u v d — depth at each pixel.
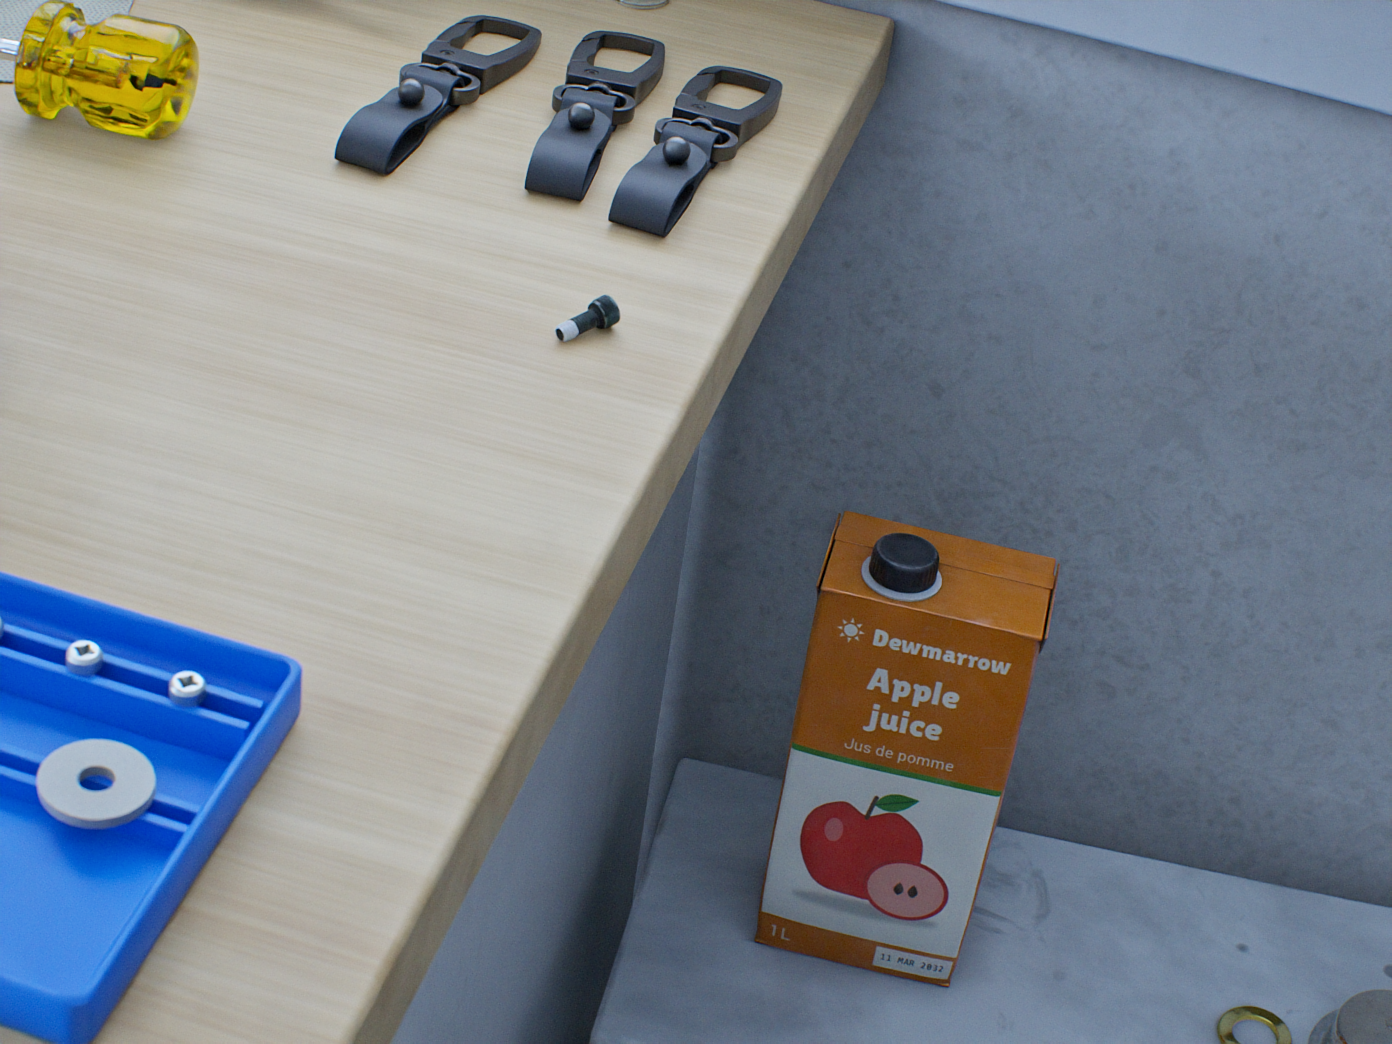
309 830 0.596
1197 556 1.133
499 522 0.709
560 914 1.098
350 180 0.862
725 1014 1.061
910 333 1.113
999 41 1.031
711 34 0.998
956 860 1.049
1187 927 1.140
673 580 1.175
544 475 0.731
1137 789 1.208
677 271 0.837
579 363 0.783
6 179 0.835
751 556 1.196
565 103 0.908
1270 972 1.121
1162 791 1.205
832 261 1.104
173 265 0.801
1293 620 1.137
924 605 0.990
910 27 1.038
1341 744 1.164
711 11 1.016
